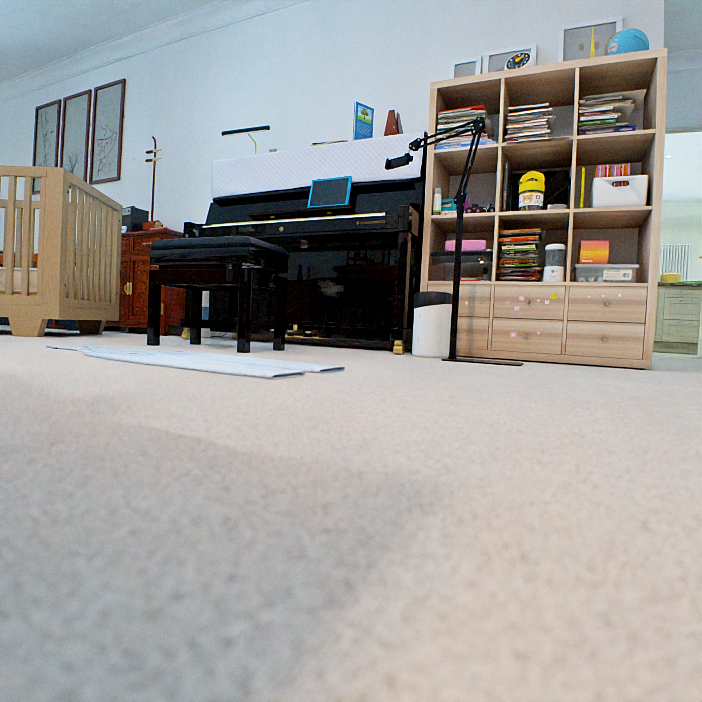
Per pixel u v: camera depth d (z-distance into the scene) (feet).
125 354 4.408
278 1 10.533
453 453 1.576
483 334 7.572
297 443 1.612
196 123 11.762
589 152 7.352
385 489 1.190
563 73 7.032
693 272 24.616
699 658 0.570
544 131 7.178
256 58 10.924
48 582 0.680
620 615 0.668
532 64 7.423
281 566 0.780
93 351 4.918
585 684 0.527
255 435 1.696
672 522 1.028
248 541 0.865
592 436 1.936
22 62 13.706
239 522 0.946
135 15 11.486
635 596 0.720
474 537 0.928
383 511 1.044
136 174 12.736
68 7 11.128
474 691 0.515
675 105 12.143
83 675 0.502
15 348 5.055
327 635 0.606
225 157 11.382
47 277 7.584
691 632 0.625
